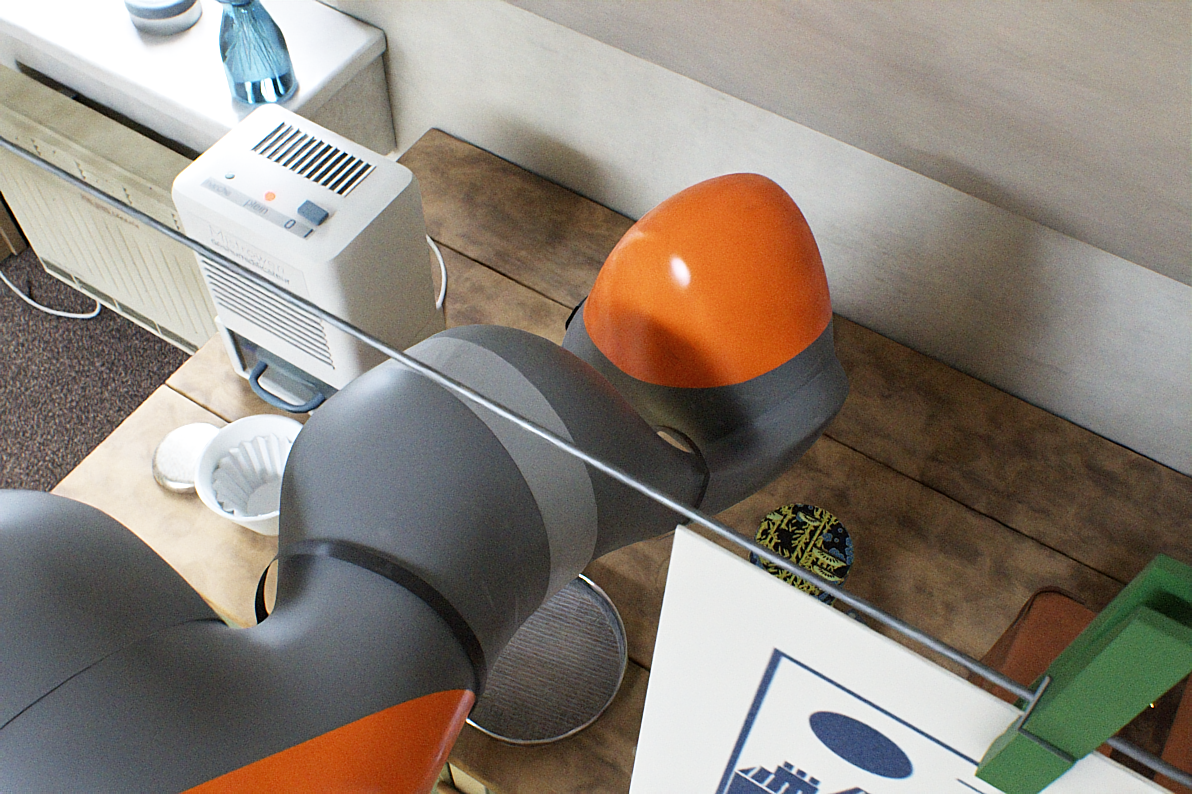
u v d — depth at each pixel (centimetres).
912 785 24.4
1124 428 108.0
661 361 59.8
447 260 120.4
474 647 43.7
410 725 40.4
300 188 89.7
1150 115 48.7
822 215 109.4
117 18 124.7
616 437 50.6
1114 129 53.8
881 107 75.8
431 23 120.2
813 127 100.7
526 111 122.0
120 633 37.0
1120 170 61.9
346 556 42.4
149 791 34.6
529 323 115.8
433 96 128.9
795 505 86.7
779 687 24.5
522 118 123.2
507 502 46.0
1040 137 62.8
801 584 83.0
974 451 108.2
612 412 50.8
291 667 39.3
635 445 51.6
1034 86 52.6
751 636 23.4
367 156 92.0
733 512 103.7
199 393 109.7
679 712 29.0
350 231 87.5
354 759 38.4
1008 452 108.3
